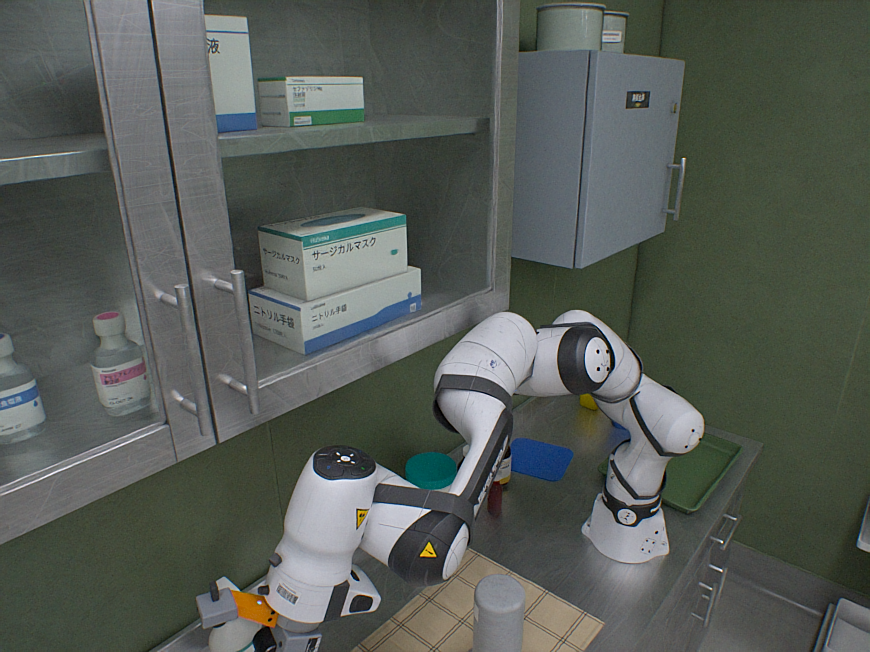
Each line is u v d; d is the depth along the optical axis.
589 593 1.177
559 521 1.379
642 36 1.819
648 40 1.856
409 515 0.672
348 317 0.855
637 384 1.076
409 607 1.150
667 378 2.265
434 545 0.650
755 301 1.974
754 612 2.151
